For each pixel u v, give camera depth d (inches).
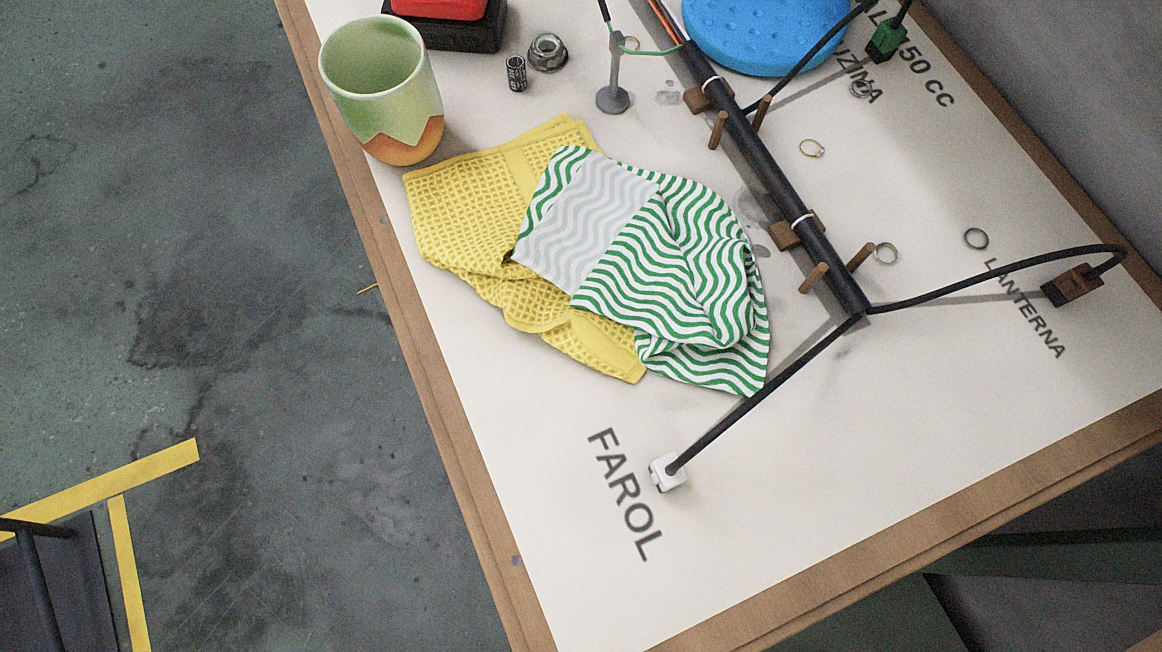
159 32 65.63
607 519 17.94
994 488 18.26
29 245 56.55
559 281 19.49
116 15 66.49
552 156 21.72
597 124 22.94
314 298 54.65
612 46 20.59
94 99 62.48
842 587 17.30
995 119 23.01
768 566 17.48
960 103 23.27
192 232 57.02
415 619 45.47
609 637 16.84
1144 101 19.39
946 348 19.80
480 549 17.81
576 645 16.77
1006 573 29.11
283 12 25.14
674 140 22.68
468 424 18.95
